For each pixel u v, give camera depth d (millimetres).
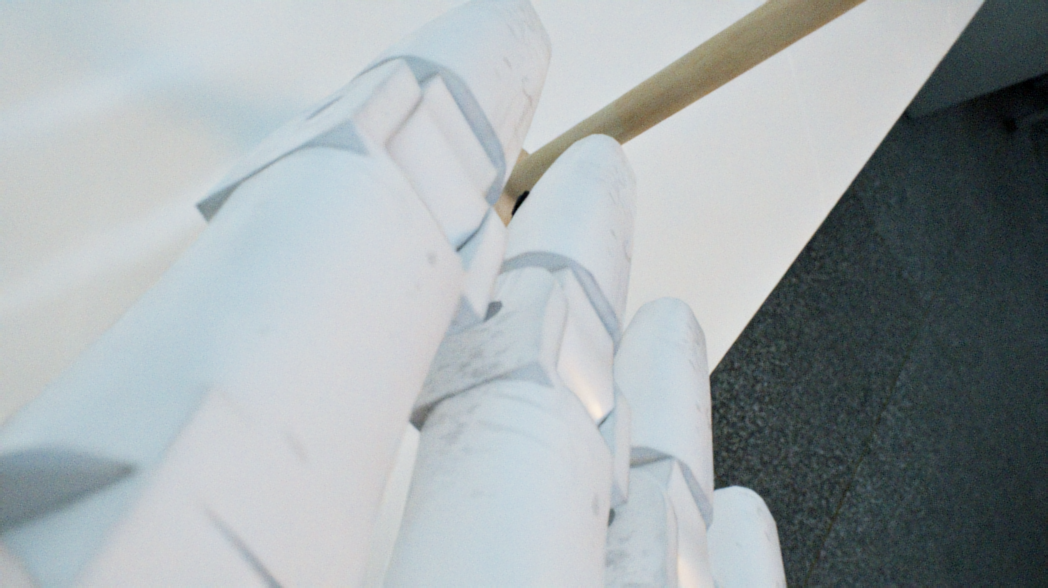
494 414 53
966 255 2252
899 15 371
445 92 60
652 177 220
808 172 276
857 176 1955
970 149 2499
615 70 223
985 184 2499
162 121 138
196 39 146
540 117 198
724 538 89
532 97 73
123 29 138
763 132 264
